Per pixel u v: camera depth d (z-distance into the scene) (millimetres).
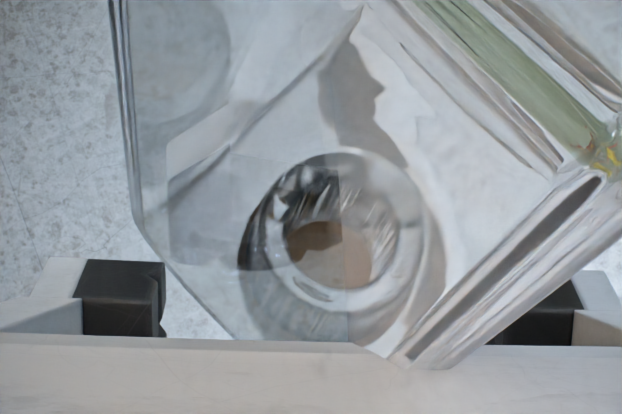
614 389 129
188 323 441
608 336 167
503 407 125
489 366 133
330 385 129
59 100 463
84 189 453
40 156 457
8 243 447
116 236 449
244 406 124
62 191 453
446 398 127
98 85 465
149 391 126
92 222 450
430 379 130
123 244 448
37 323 165
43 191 453
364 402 126
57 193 453
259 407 124
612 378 131
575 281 182
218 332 440
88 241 448
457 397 127
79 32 470
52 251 447
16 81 464
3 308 167
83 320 173
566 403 126
